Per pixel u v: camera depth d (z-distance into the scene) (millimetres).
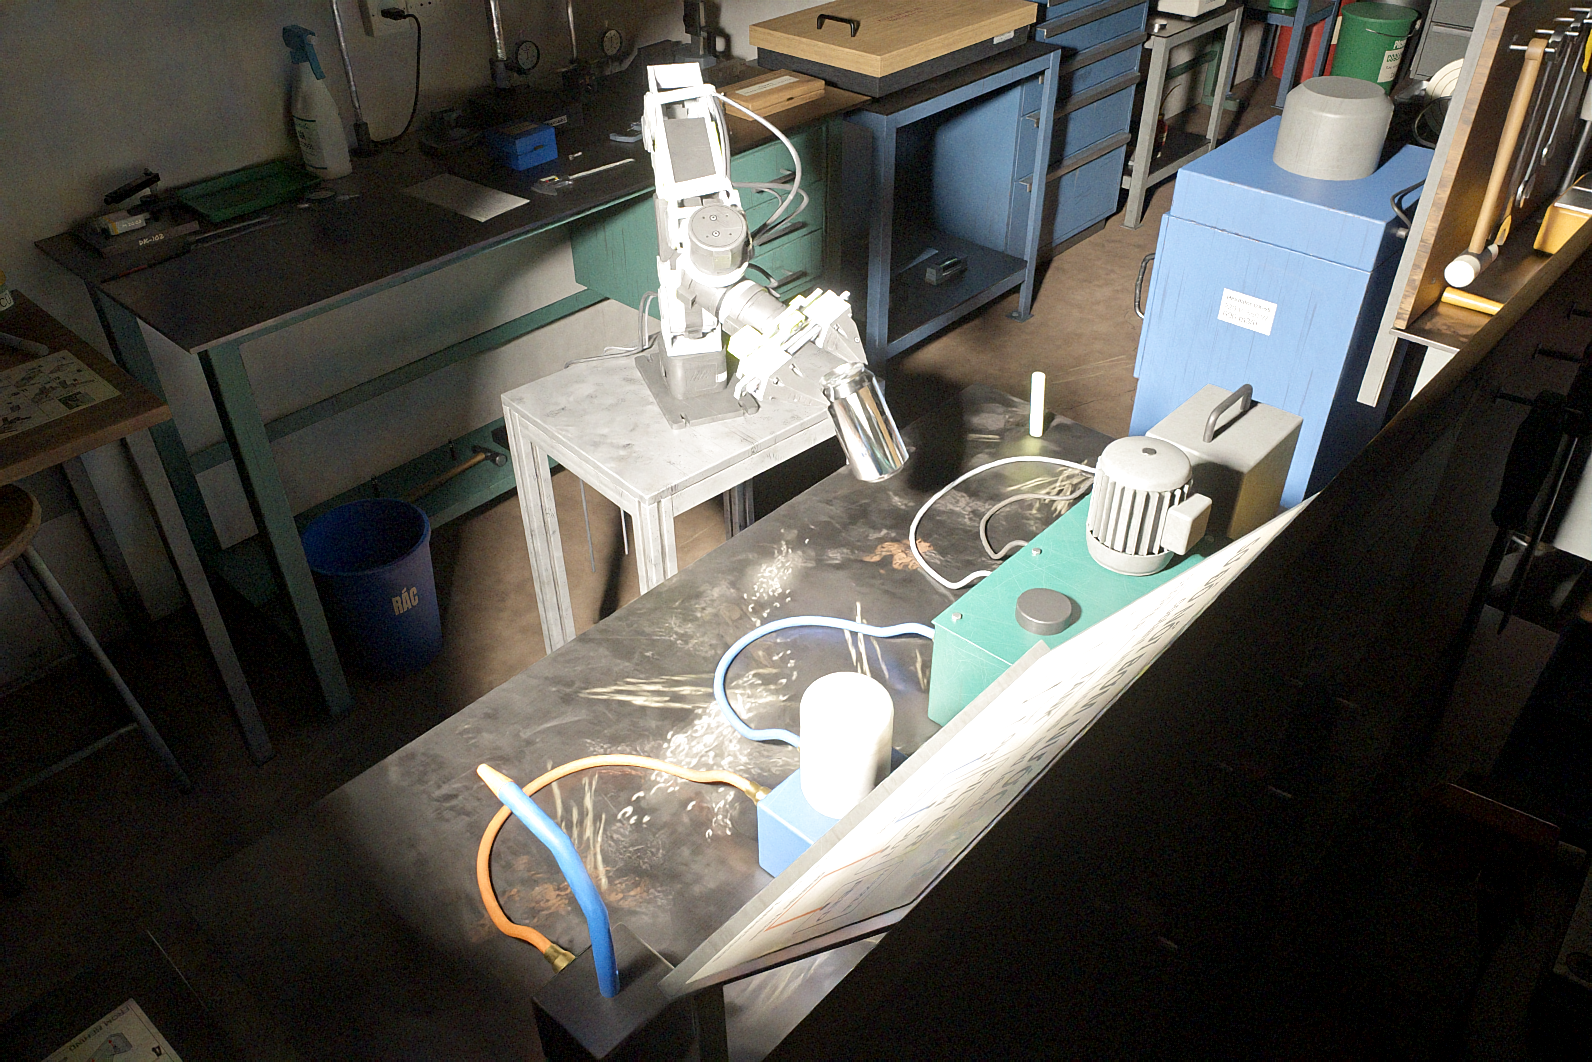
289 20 2293
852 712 950
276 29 2282
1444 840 809
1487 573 931
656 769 1156
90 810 2176
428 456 2805
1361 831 1121
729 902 1040
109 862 2084
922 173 3809
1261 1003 982
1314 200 1829
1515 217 2067
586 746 1187
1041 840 482
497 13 2505
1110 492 1137
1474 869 808
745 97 2623
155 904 2014
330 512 2401
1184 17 4008
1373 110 1839
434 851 1087
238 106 2287
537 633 2551
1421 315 1847
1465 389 776
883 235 2974
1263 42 5549
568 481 3007
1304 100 1873
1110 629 896
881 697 969
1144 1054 898
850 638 1311
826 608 1352
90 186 2153
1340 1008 912
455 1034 944
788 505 1512
